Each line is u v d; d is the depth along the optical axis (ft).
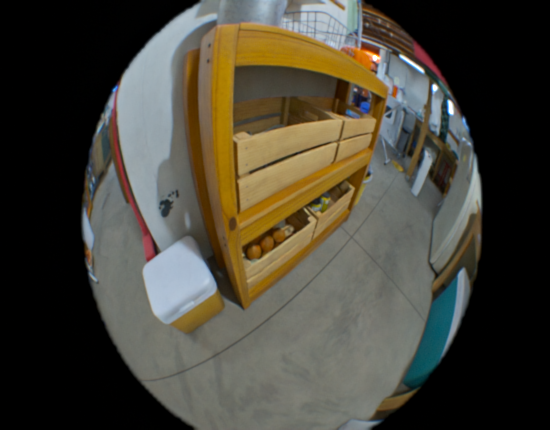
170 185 1.696
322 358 2.025
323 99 2.502
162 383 1.051
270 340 2.189
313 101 2.386
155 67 0.696
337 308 2.599
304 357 2.039
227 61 0.536
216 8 0.581
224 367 1.766
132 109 0.771
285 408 1.402
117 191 3.634
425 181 6.890
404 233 3.902
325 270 3.065
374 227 3.899
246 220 1.334
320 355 2.060
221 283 2.674
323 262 3.170
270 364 1.928
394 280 2.958
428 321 2.045
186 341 1.867
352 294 2.773
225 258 1.729
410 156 8.933
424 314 2.282
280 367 1.909
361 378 1.686
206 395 1.312
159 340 1.663
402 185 5.651
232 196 1.085
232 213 1.170
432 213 4.917
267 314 2.460
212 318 2.255
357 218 4.020
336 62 0.940
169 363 1.457
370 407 1.133
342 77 1.092
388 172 6.055
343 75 1.082
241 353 1.982
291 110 2.075
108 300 1.395
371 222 3.997
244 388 1.587
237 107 1.664
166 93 1.031
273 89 1.953
